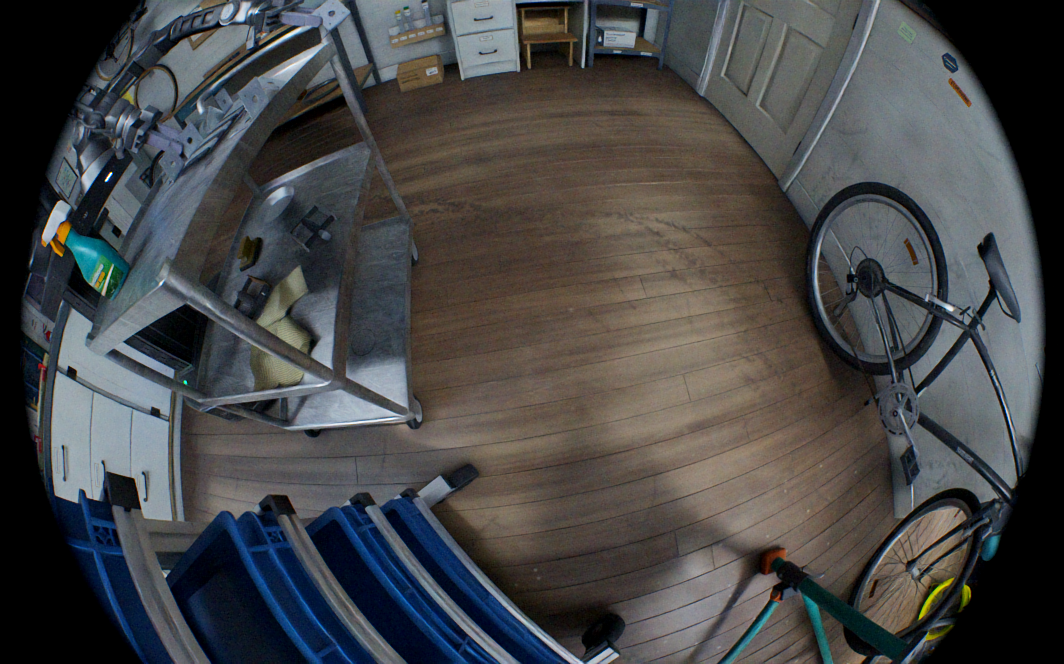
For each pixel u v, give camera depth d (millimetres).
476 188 1257
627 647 605
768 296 1017
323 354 488
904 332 668
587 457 849
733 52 1147
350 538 312
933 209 409
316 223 615
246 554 145
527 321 1014
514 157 1329
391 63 1763
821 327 922
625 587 692
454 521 790
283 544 194
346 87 522
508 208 1201
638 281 1055
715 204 1195
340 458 860
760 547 688
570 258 1098
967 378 324
